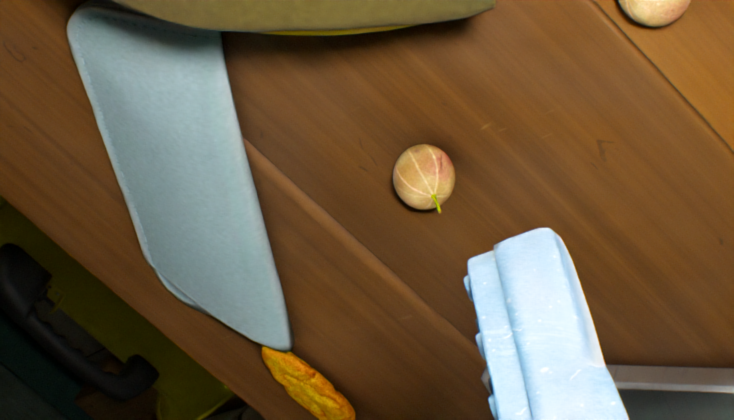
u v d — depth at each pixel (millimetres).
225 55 477
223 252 544
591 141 426
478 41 418
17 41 527
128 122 515
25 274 1852
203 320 617
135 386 1906
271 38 460
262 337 580
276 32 315
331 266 540
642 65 394
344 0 301
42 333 1856
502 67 421
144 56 484
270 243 548
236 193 516
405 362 566
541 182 451
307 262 546
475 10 306
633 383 489
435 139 460
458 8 304
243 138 511
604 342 497
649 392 486
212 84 479
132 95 500
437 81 439
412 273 520
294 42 457
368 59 446
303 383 602
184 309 617
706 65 382
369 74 451
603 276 470
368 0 301
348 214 511
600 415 131
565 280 147
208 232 539
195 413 1940
